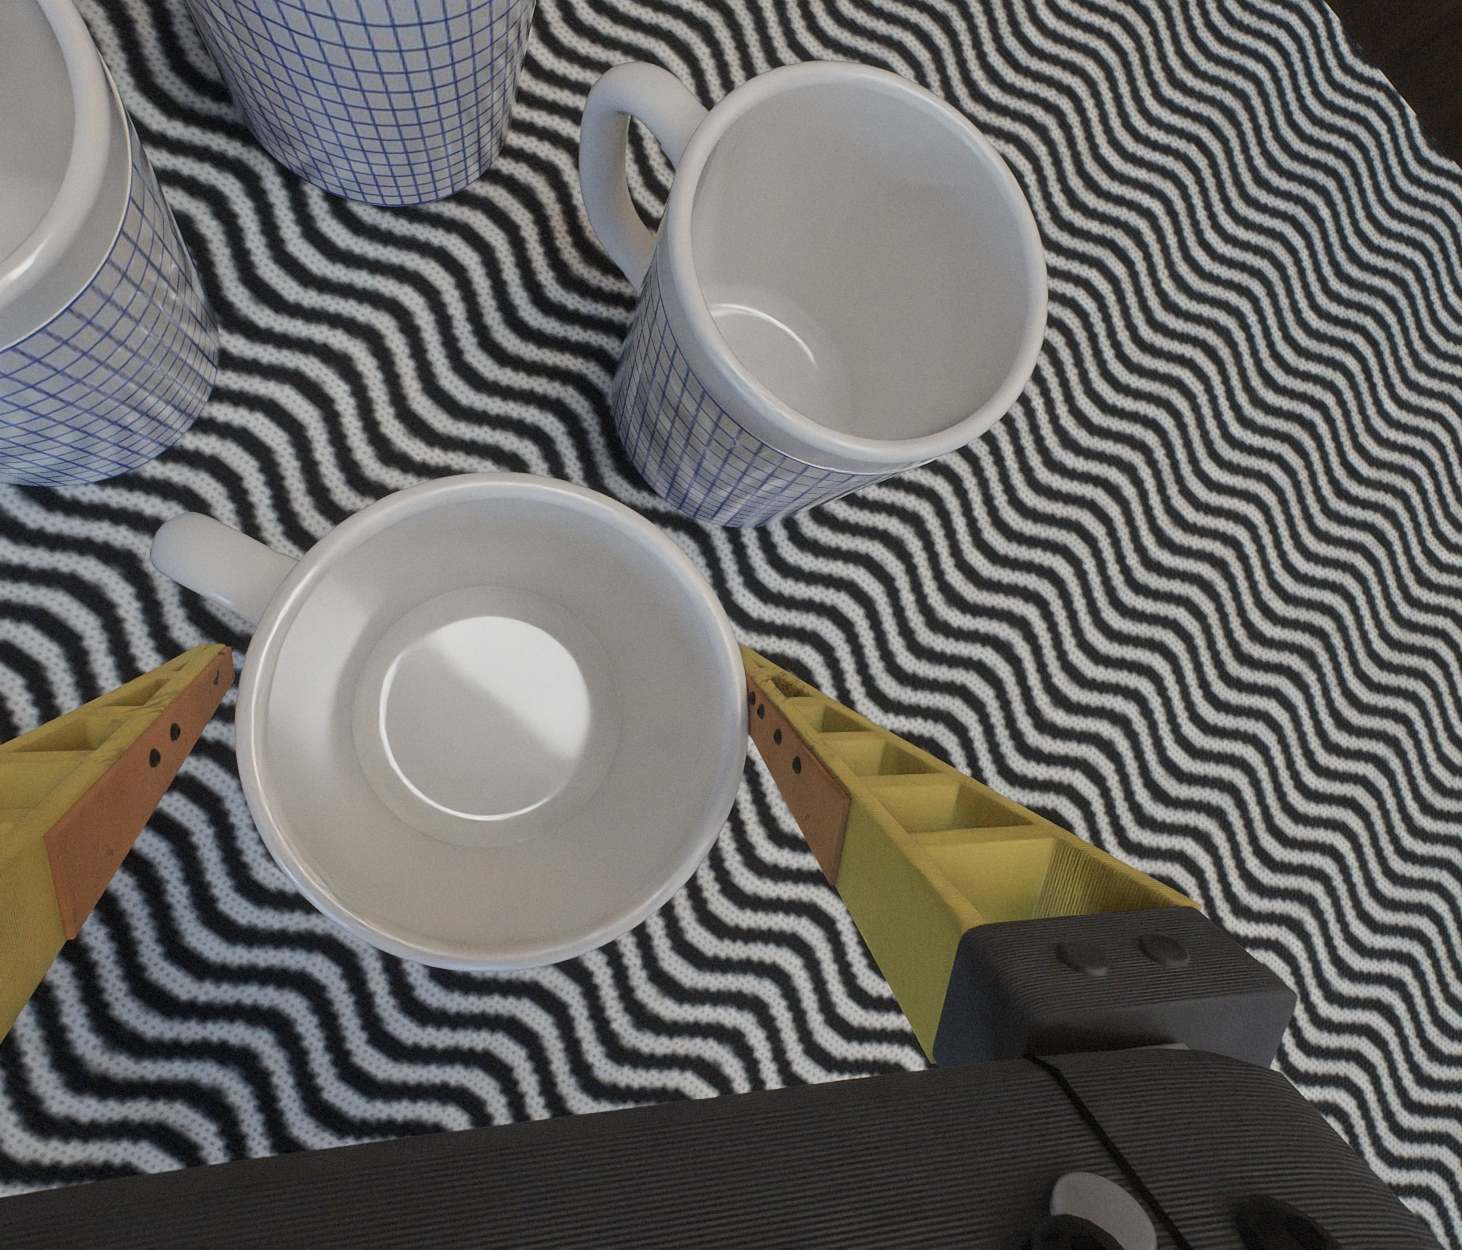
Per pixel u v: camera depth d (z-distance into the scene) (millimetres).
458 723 208
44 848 87
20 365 135
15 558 191
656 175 244
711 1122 54
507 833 207
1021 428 272
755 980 231
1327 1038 286
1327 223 320
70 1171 184
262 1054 196
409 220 222
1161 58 303
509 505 143
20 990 83
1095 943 81
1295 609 299
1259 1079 64
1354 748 301
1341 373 316
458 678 209
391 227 221
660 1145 52
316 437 211
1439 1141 295
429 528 146
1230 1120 59
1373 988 293
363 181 207
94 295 136
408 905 140
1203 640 286
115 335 148
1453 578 323
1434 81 508
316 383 212
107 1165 186
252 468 206
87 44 126
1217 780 282
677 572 145
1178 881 274
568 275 233
